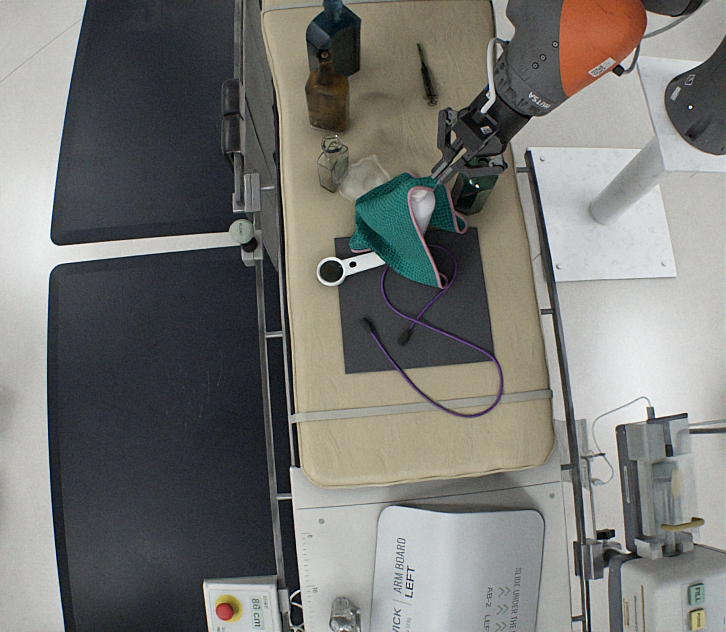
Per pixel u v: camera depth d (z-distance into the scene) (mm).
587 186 1976
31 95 2077
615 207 1802
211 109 2036
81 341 1857
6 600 1675
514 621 942
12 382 1837
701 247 1946
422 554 928
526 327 1009
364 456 963
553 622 968
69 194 1969
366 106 1100
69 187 1975
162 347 1854
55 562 1710
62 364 1840
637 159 1573
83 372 1835
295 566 1712
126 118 2032
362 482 959
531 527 989
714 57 1096
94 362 1842
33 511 1745
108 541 1719
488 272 1030
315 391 985
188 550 1719
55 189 1984
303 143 1082
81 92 2061
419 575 922
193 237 1945
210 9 2138
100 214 1952
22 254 1934
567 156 2000
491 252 1037
